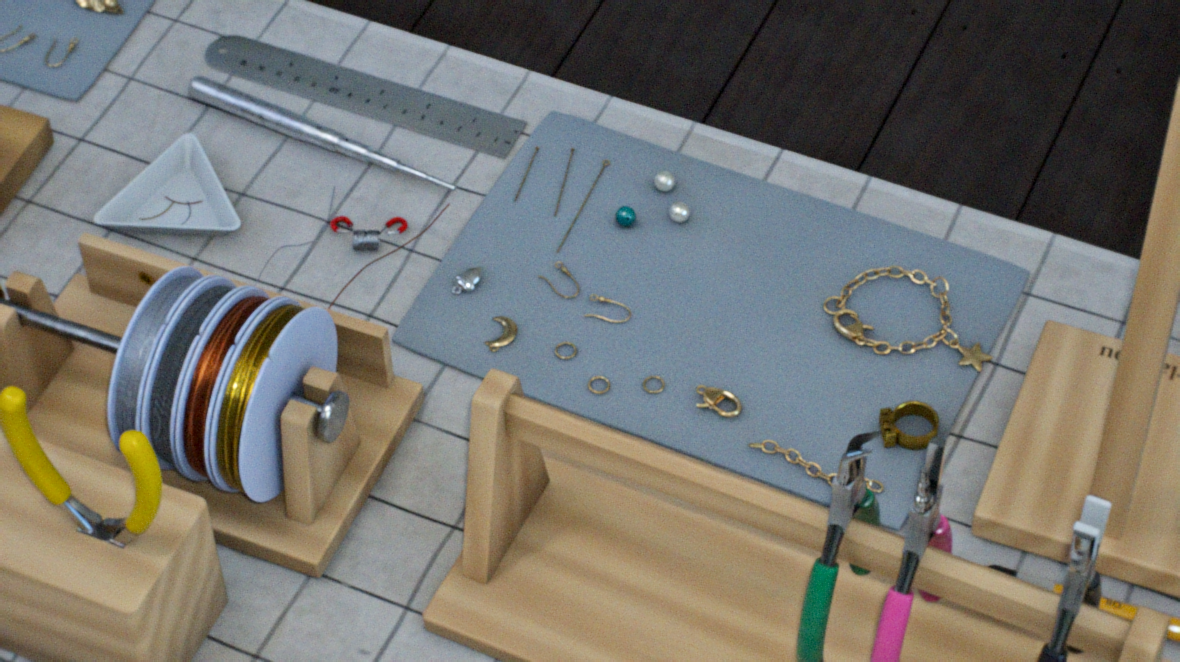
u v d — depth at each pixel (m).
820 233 1.193
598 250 1.190
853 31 2.370
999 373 1.141
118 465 1.100
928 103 2.308
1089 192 2.233
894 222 1.200
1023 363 1.144
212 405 1.023
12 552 1.003
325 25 1.295
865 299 1.167
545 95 1.259
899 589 0.949
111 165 1.235
